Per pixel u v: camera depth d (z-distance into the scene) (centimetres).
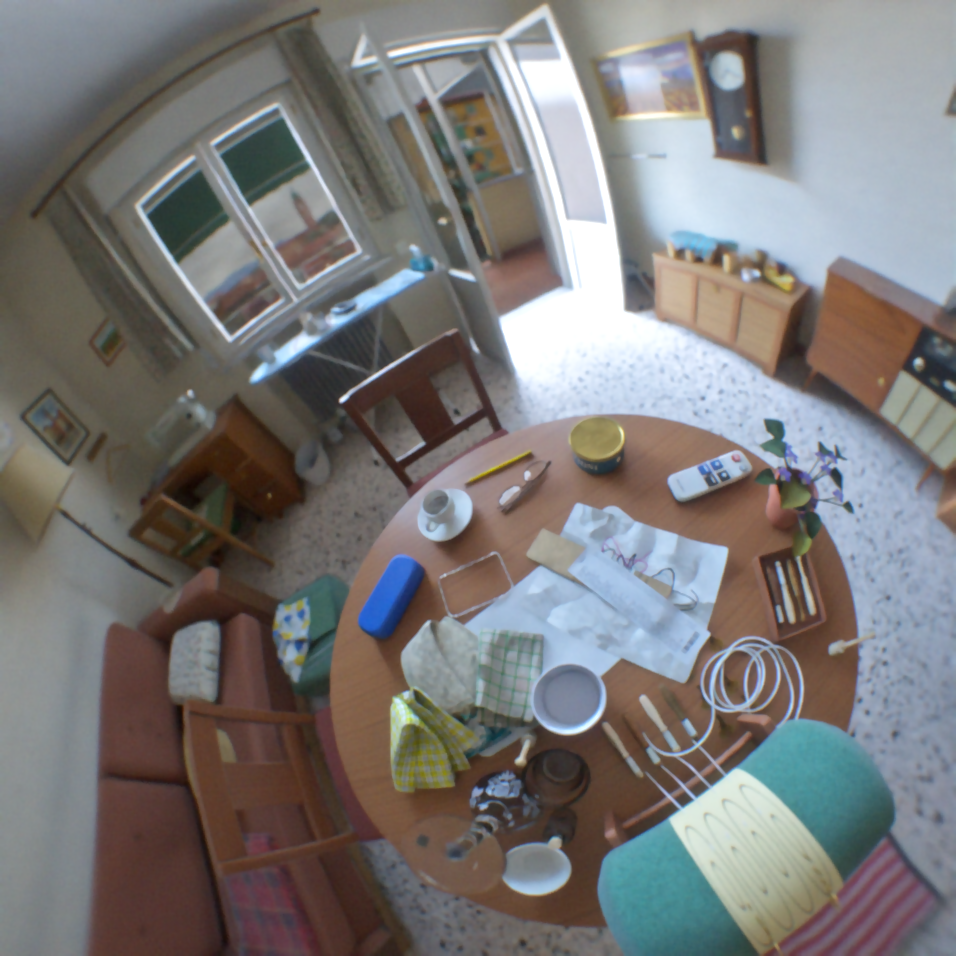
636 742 30.5
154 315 121.5
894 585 50.8
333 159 124.4
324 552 171.7
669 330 187.2
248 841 41.7
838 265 67.4
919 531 50.9
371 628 50.7
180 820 40.1
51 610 55.3
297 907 26.4
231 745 68.2
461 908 43.5
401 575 55.5
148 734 58.1
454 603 53.2
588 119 113.7
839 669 21.0
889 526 63.2
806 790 8.2
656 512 50.2
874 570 60.4
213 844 20.3
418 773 35.0
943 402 36.1
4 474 41.2
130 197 74.7
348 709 45.8
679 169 129.4
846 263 66.3
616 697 35.7
